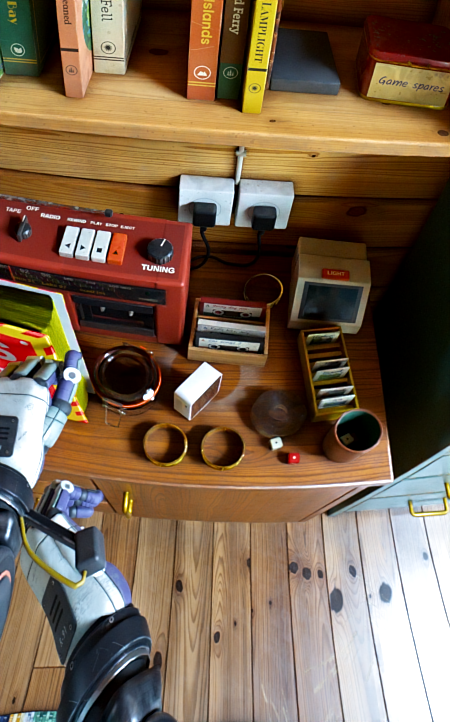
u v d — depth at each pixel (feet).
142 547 3.183
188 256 2.284
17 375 1.338
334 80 1.785
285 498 2.279
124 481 1.893
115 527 3.284
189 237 2.361
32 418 1.212
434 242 2.707
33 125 1.626
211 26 1.568
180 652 2.762
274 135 1.628
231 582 3.043
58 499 1.195
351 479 1.946
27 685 2.651
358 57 1.910
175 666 2.722
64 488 1.248
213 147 2.619
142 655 0.967
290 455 2.014
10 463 1.079
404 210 2.894
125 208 2.913
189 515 2.814
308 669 2.758
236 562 3.148
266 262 3.005
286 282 2.899
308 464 2.015
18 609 2.849
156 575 3.043
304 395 2.330
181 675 2.700
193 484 1.909
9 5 1.593
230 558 3.168
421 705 2.722
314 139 1.632
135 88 1.750
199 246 3.100
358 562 3.176
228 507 2.508
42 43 1.761
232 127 1.636
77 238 2.270
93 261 2.199
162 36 2.012
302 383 2.386
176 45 1.971
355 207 2.874
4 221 2.306
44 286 2.250
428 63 1.684
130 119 1.626
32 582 1.090
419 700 2.732
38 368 1.444
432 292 2.617
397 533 3.340
